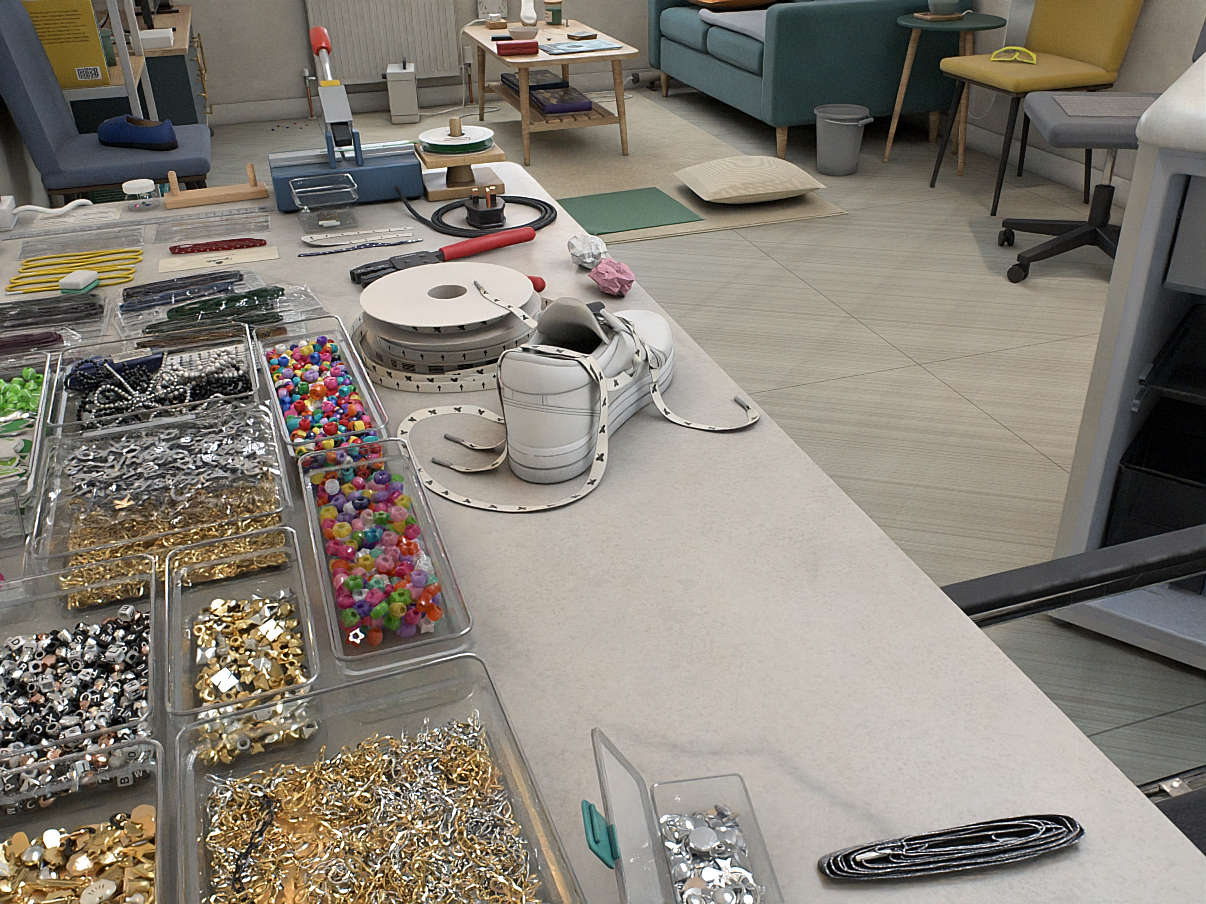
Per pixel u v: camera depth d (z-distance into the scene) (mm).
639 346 838
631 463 815
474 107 5402
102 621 634
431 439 855
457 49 5317
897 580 681
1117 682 1687
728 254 3449
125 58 3108
